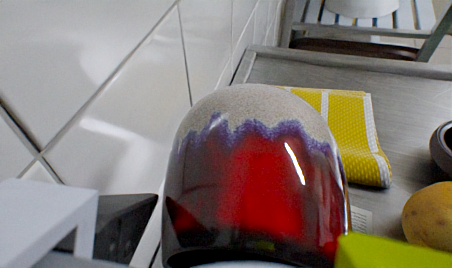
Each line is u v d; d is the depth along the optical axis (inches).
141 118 8.33
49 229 2.14
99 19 5.93
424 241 9.75
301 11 43.03
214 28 13.05
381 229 11.57
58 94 5.31
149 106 8.64
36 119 4.99
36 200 2.53
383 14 39.71
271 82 17.99
